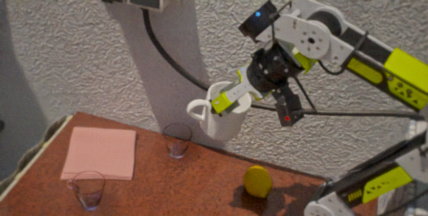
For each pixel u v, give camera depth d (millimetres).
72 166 1159
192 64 1141
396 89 731
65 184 1125
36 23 1209
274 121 1161
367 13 958
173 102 1218
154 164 1194
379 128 1088
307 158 1191
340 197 883
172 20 1093
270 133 1183
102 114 1310
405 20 943
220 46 1094
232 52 1093
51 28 1204
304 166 1207
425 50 963
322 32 746
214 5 1044
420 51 967
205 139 1253
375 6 946
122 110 1282
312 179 1194
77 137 1226
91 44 1195
